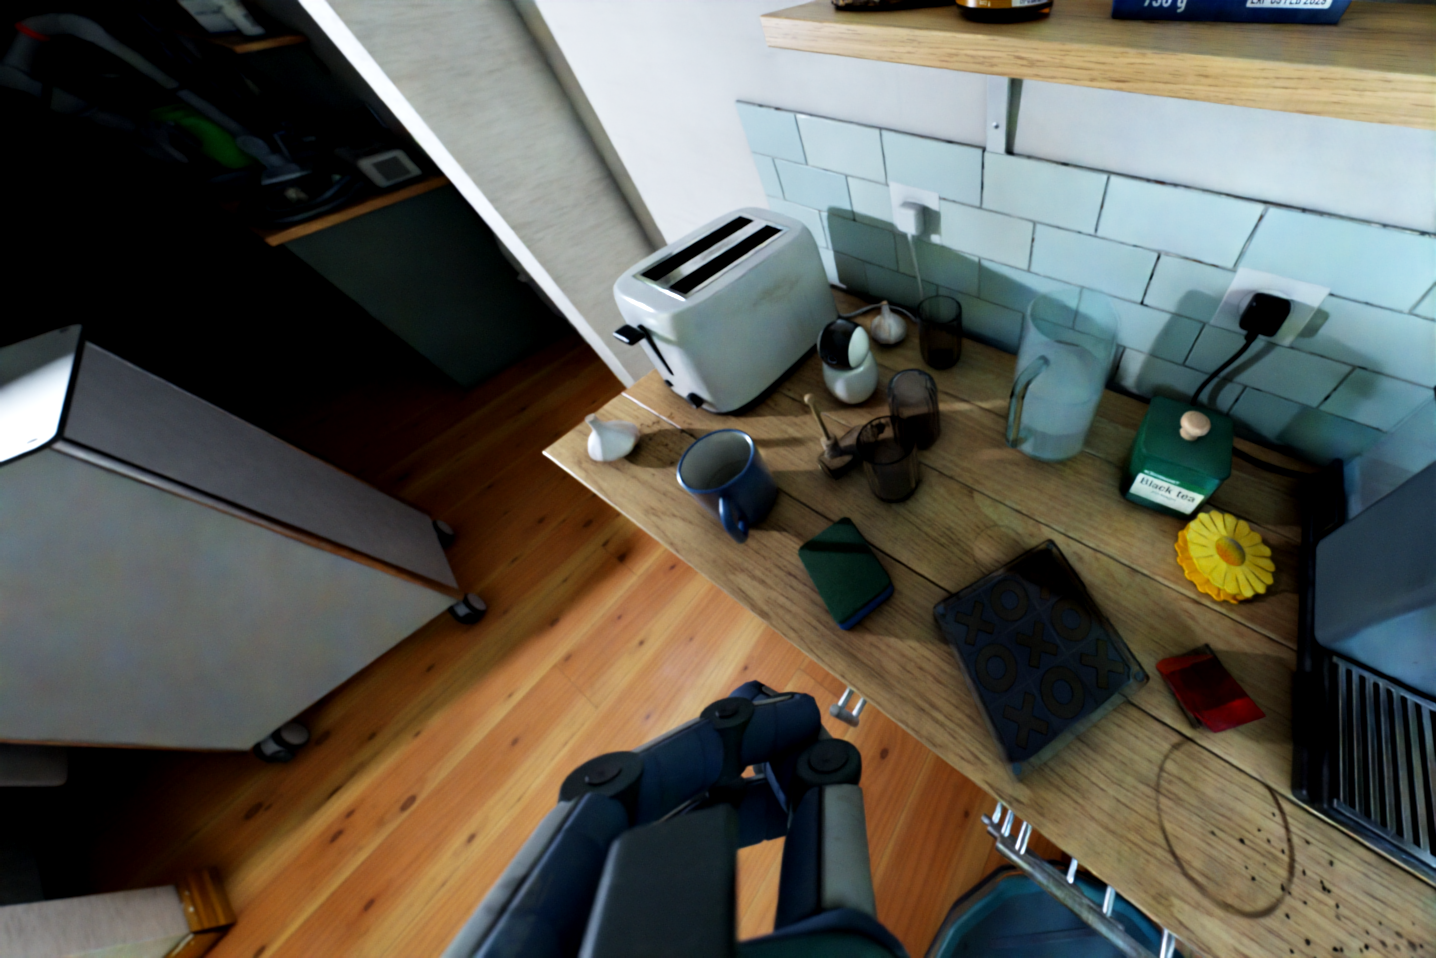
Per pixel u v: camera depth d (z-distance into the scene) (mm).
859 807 106
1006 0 298
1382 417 504
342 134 1896
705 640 1237
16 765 836
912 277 745
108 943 793
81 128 3504
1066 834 359
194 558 844
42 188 3410
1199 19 294
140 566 801
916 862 944
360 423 1797
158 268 2631
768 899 915
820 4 384
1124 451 596
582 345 2070
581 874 79
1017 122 503
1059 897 393
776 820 118
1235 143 416
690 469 512
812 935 66
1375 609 353
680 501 567
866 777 1036
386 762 1081
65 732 820
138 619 826
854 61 554
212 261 2666
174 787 1062
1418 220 386
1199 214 463
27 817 1035
